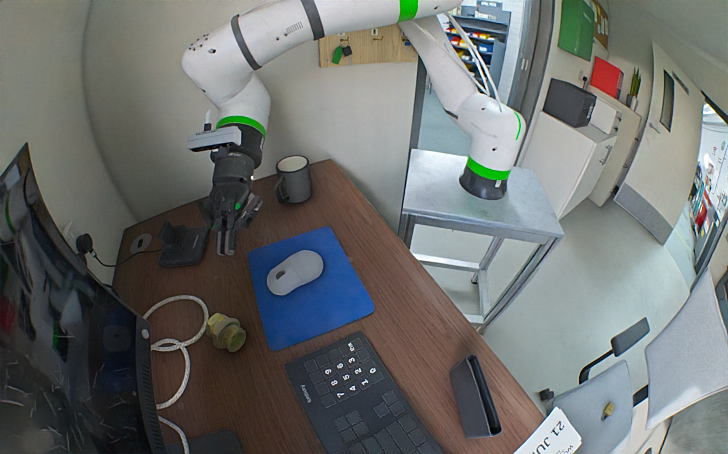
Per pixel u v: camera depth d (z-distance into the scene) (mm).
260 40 312
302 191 600
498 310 887
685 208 2065
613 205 1857
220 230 385
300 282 430
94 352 130
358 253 508
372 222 574
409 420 275
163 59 430
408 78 831
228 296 425
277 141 763
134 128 491
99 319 163
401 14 337
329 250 508
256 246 517
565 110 1212
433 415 290
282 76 637
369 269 480
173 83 489
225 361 337
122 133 473
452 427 274
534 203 673
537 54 1096
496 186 653
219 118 407
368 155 979
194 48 289
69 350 85
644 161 1414
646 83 1063
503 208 651
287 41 336
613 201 1909
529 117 1353
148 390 191
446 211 637
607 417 340
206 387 300
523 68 1232
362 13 319
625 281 1200
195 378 307
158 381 287
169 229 468
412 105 918
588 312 1088
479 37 2774
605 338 943
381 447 248
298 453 247
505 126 536
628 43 997
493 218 620
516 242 1506
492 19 2467
